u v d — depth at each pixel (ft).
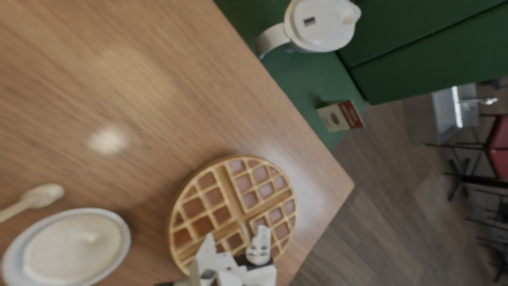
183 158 1.070
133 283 0.982
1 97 0.784
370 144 5.413
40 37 0.824
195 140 1.096
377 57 2.558
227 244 0.956
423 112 5.665
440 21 1.973
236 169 0.970
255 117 1.261
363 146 5.281
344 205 5.005
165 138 1.027
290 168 1.395
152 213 1.008
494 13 1.775
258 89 1.265
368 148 5.379
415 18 2.053
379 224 5.693
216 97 1.144
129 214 0.964
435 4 1.908
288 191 1.122
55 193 0.804
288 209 1.116
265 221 1.052
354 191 5.165
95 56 0.895
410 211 6.434
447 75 2.262
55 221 0.776
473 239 8.824
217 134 1.152
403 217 6.255
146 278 1.006
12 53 0.794
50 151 0.839
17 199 0.807
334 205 1.601
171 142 1.040
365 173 5.348
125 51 0.942
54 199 0.805
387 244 5.898
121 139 0.942
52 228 0.783
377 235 5.664
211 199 0.917
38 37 0.821
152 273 1.017
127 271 0.969
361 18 2.301
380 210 5.698
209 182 0.909
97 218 0.836
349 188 1.677
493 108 9.540
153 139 1.002
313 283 4.597
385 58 2.479
